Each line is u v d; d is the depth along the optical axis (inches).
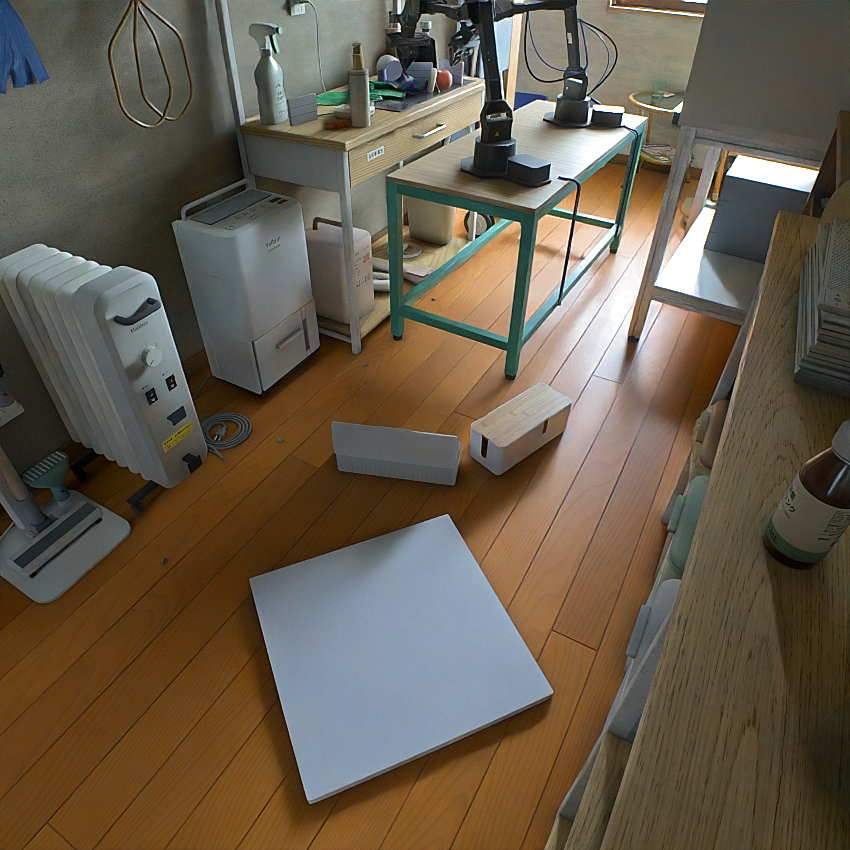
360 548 55.69
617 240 103.10
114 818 39.11
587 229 112.64
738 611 16.55
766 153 62.15
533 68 139.23
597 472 64.51
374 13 83.39
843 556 17.96
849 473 15.26
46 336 50.80
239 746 43.00
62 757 41.95
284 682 45.94
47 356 53.35
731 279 78.96
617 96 133.93
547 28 132.60
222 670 47.38
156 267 66.23
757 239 81.37
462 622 50.06
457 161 72.55
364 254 77.40
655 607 33.63
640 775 13.34
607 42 128.41
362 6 80.68
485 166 68.63
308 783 40.51
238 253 60.44
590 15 126.88
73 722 43.89
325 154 64.42
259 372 70.25
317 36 71.55
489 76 64.87
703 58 59.70
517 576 54.49
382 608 50.99
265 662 47.97
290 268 68.46
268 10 67.06
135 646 48.73
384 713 44.27
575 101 84.15
